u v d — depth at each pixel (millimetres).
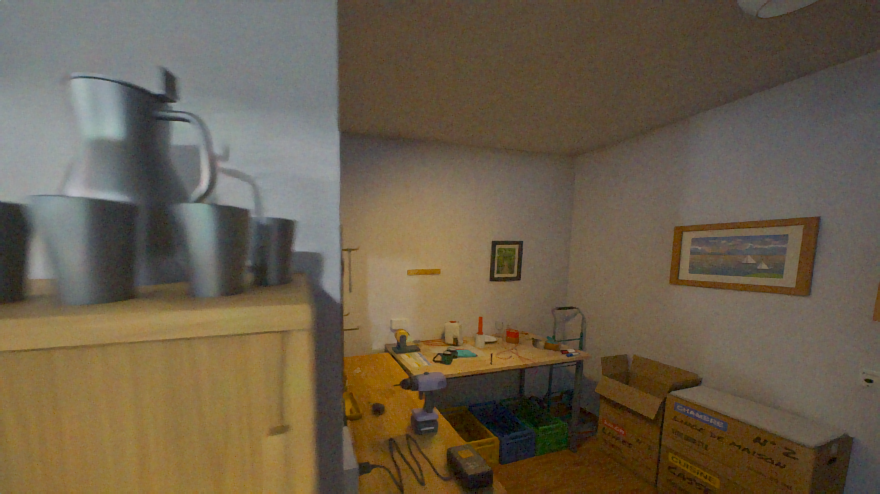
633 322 2059
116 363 383
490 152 2228
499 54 1176
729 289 1590
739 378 1562
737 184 1550
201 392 414
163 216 281
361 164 1973
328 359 476
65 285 167
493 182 2262
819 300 1313
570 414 2442
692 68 1274
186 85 386
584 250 2402
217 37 390
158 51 375
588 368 2396
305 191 440
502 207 2306
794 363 1385
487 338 2252
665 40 1103
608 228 2209
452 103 1563
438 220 2168
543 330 2543
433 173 2120
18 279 185
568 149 2280
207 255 192
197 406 415
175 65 381
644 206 1973
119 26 361
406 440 879
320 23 423
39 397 364
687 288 1763
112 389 385
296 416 181
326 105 436
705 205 1675
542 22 1013
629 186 2059
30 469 369
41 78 347
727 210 1589
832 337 1283
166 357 398
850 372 1243
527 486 1705
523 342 2163
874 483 1197
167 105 296
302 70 422
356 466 606
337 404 488
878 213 1173
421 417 903
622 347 2135
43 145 353
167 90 279
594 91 1453
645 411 1676
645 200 1966
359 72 1289
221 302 177
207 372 414
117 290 182
